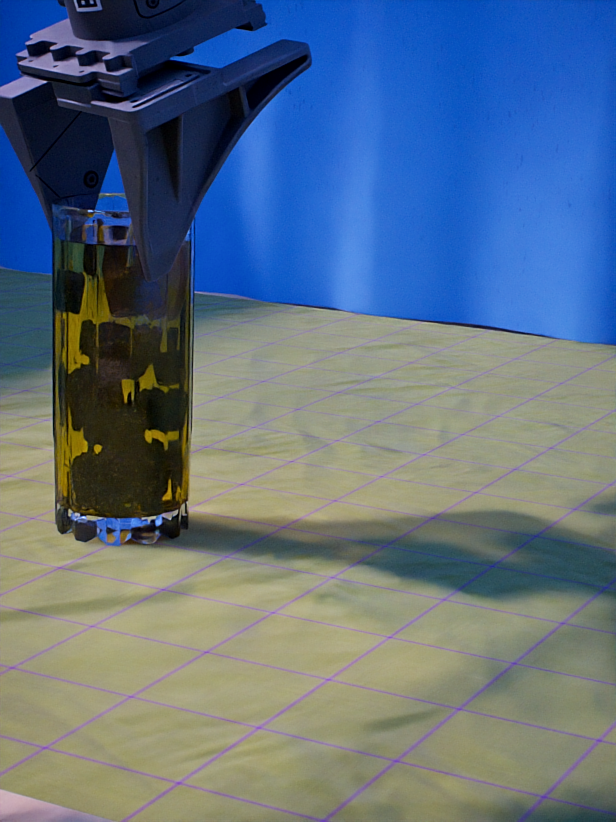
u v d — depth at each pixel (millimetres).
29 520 909
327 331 1381
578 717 693
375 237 1434
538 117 1364
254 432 1087
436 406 1162
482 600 815
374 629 777
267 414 1130
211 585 824
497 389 1213
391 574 846
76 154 885
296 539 892
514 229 1393
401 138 1411
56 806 570
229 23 834
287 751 656
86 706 689
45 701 693
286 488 976
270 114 1458
